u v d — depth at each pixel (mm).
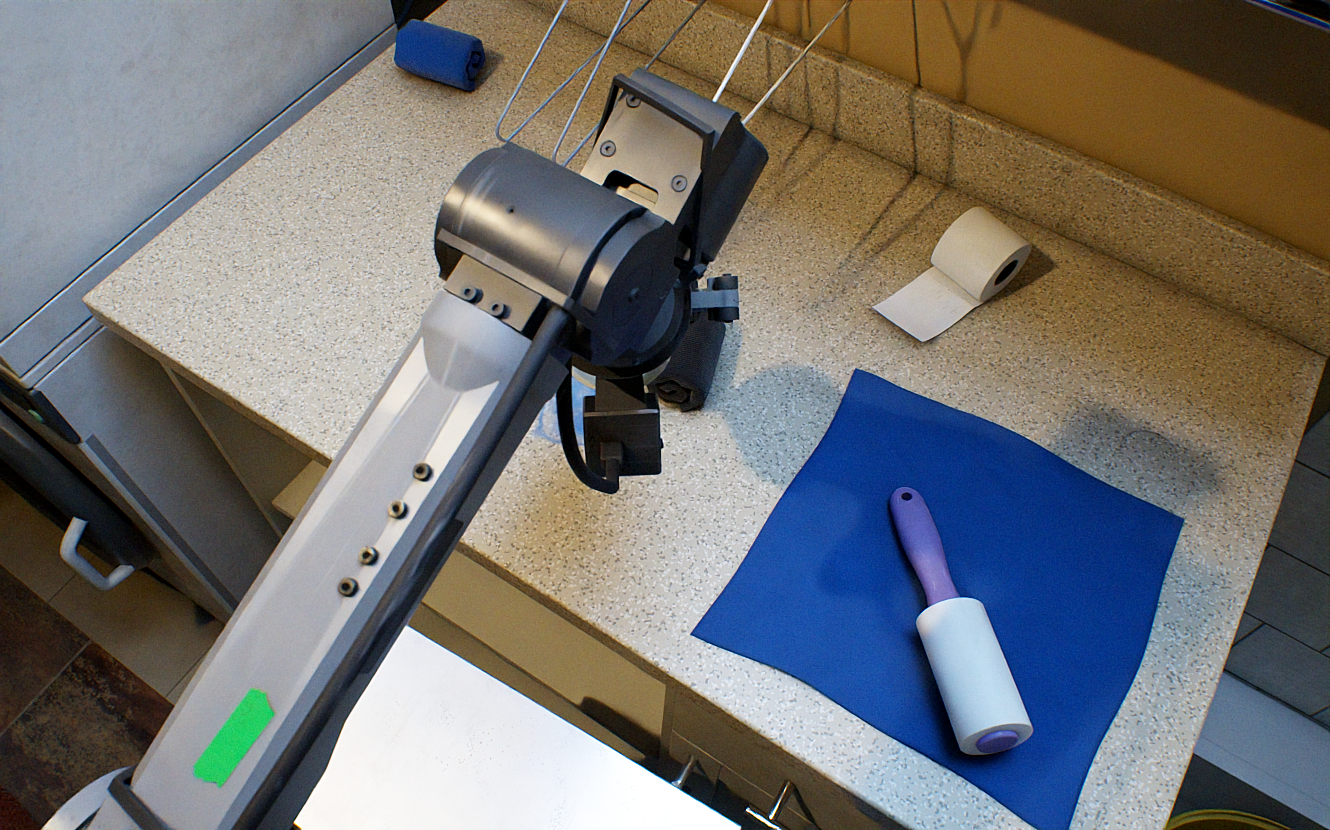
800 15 1025
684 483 861
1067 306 970
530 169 352
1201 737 1354
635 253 343
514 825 756
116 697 1666
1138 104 890
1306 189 855
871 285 981
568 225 338
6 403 1200
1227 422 901
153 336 938
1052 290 980
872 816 742
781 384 917
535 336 324
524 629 1279
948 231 947
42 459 1239
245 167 1056
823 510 848
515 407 319
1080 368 931
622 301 354
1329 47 762
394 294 968
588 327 340
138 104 948
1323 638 1241
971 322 958
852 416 898
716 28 1073
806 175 1061
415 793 767
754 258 999
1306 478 1075
